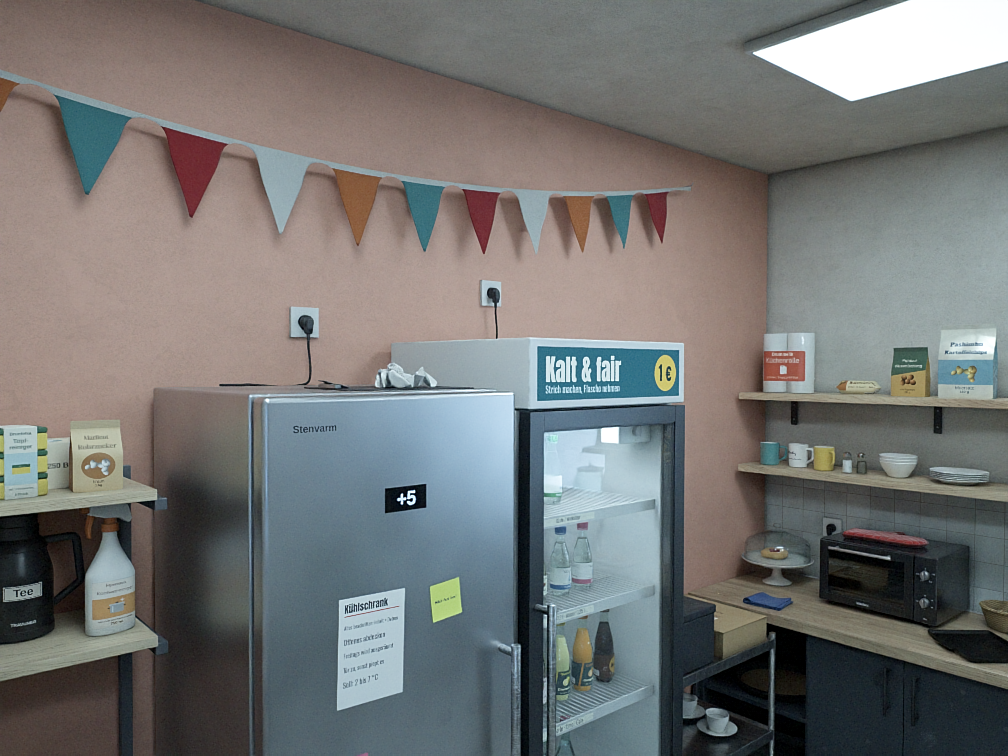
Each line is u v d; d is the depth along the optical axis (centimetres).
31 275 170.5
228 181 198.5
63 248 174.5
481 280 252.4
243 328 201.8
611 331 295.3
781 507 360.9
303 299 212.6
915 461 303.3
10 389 168.3
